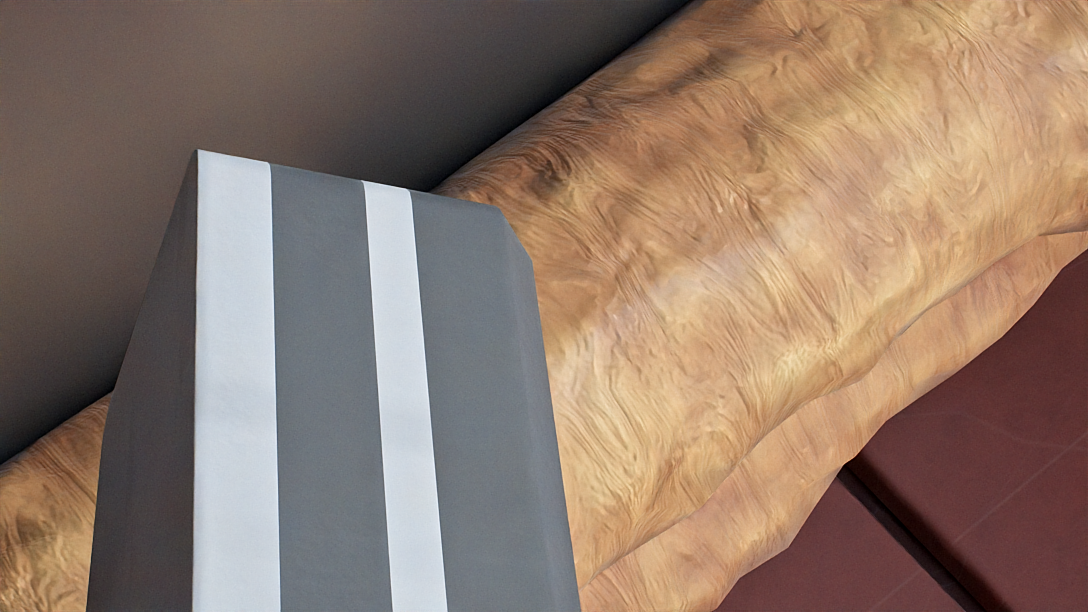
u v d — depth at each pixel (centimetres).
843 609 35.2
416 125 19.5
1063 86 20.4
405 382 8.9
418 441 8.7
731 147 19.6
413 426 8.7
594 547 18.8
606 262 19.0
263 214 9.3
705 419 19.0
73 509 18.0
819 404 22.0
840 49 20.4
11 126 15.2
